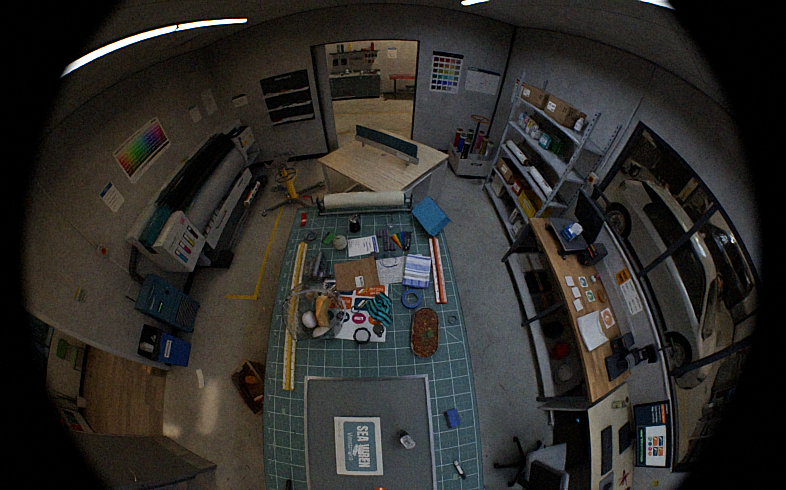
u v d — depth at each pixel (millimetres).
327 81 2651
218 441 1167
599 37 619
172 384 1386
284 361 1013
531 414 1447
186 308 1752
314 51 2184
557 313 1900
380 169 2258
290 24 1663
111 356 1237
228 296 2132
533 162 2095
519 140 2570
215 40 1420
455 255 2524
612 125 1026
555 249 1618
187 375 1504
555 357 1616
